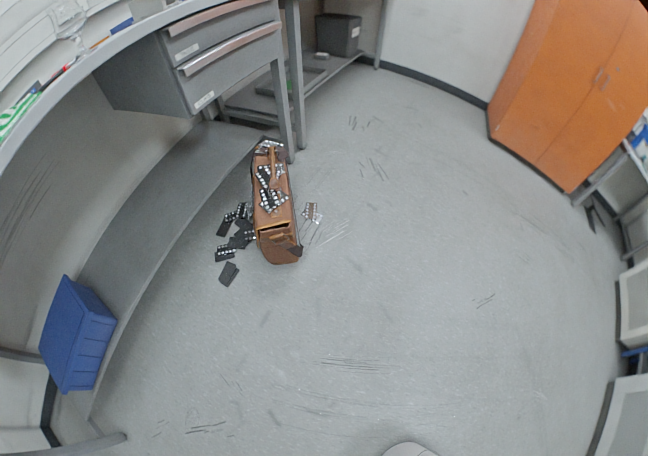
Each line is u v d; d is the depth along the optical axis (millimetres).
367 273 947
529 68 677
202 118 1133
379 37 1382
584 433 429
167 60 328
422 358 801
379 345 831
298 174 1160
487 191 1123
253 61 535
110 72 392
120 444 602
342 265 963
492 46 966
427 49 1331
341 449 669
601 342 667
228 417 721
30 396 431
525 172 1214
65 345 473
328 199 1094
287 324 872
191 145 1047
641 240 668
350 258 974
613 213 1044
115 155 782
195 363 805
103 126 645
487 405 685
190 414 715
